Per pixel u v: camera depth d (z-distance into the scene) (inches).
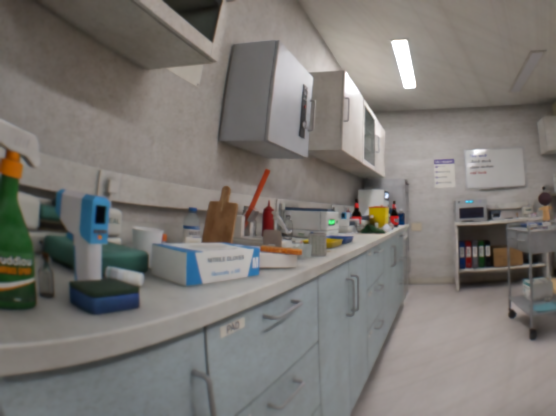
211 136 56.84
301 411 27.94
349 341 49.67
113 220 26.95
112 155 34.72
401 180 175.81
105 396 8.49
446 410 50.13
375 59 142.32
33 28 23.89
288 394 26.33
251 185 69.20
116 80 36.31
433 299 141.78
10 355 4.55
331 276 44.94
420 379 64.93
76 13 27.05
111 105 35.28
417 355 79.70
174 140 47.03
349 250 54.56
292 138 67.75
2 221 8.48
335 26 116.77
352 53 136.78
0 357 4.05
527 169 190.31
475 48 133.14
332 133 97.80
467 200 174.99
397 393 58.26
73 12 26.80
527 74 156.73
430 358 77.26
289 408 25.69
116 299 12.97
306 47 108.21
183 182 48.03
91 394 7.78
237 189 63.59
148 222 38.65
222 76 61.50
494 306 123.41
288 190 87.75
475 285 165.38
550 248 92.19
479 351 79.54
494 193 188.22
